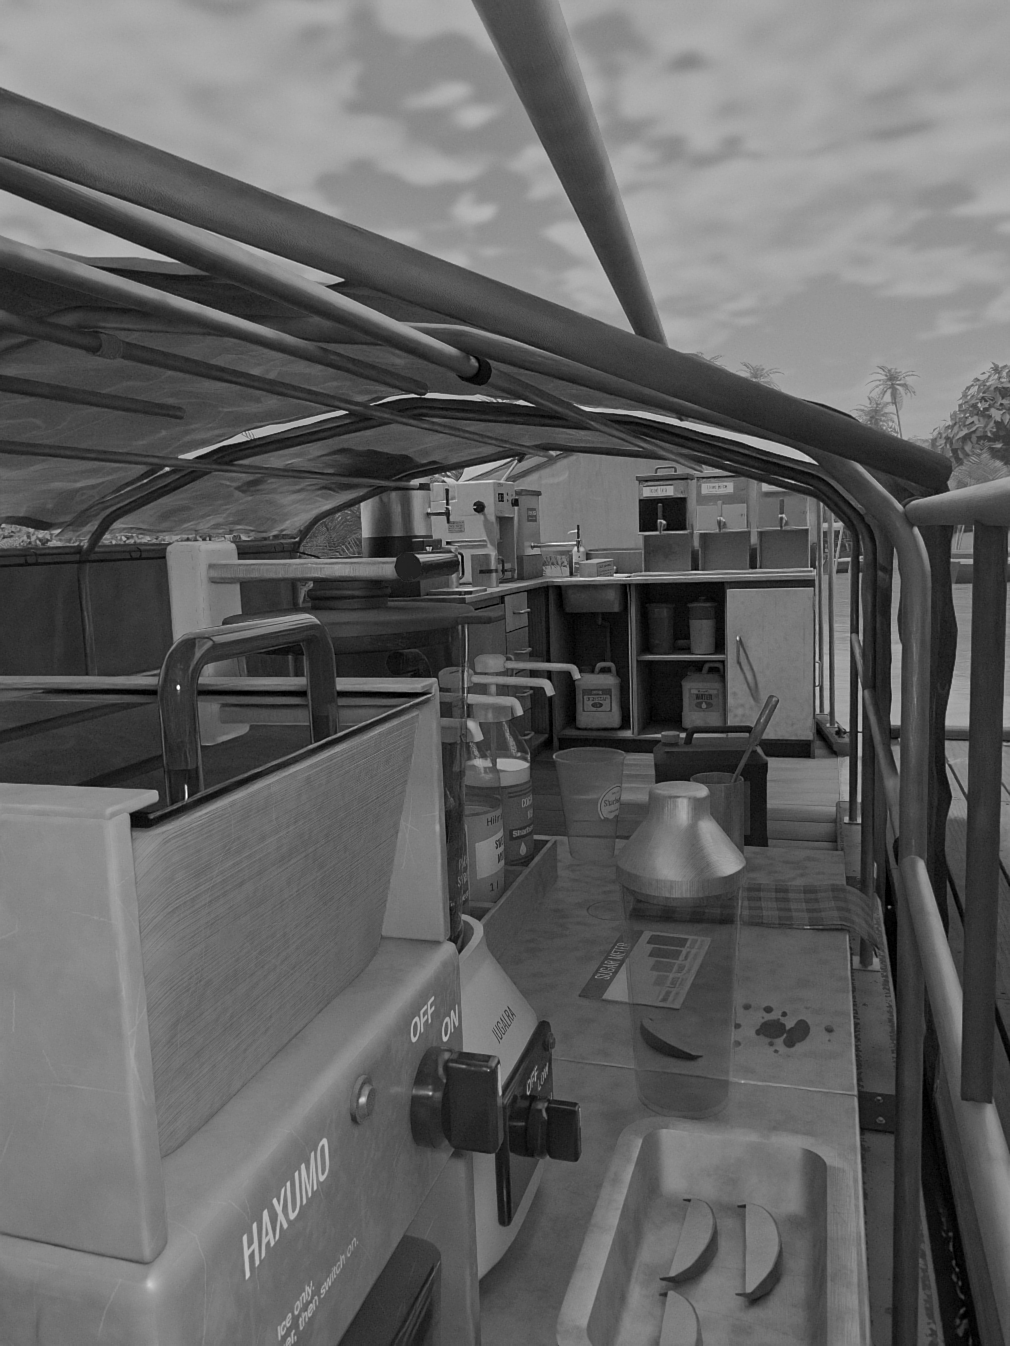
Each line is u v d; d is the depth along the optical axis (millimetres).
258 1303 260
